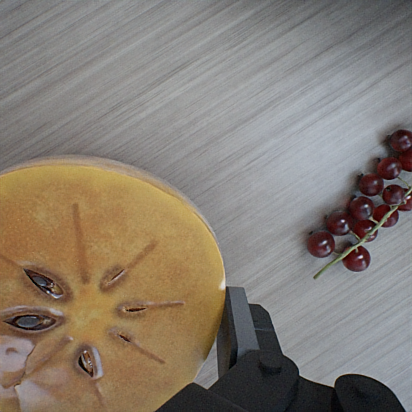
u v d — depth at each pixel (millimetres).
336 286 163
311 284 160
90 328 106
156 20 122
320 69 138
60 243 98
